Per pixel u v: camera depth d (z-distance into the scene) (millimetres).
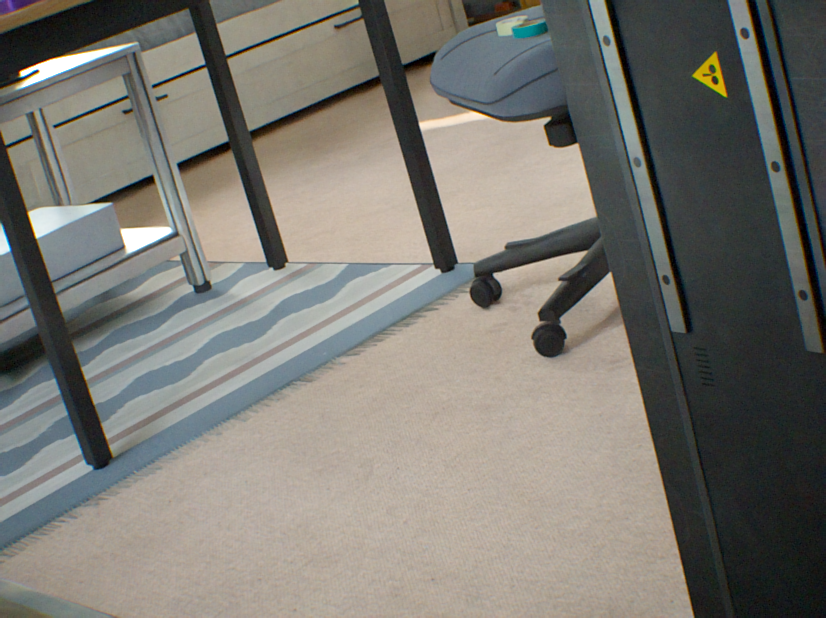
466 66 2596
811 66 646
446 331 2795
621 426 2187
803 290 696
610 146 772
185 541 2224
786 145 675
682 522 842
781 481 763
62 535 2371
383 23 2987
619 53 736
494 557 1918
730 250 730
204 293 3499
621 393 2300
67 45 2533
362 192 4044
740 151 700
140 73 3378
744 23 662
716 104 700
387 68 3005
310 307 3158
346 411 2550
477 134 4338
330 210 3951
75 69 3258
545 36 2544
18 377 3271
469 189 3754
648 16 713
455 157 4134
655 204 756
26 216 2482
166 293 3595
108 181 4844
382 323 2927
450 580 1892
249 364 2913
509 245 2800
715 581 838
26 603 276
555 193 3497
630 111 744
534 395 2389
